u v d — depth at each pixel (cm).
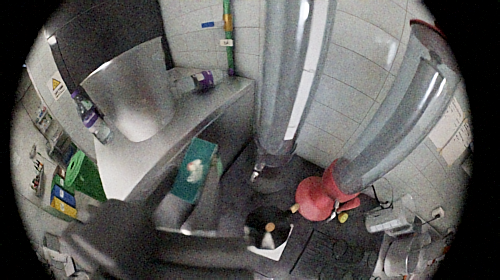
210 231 7.3
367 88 23.2
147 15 32.5
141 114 23.7
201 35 41.5
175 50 55.6
